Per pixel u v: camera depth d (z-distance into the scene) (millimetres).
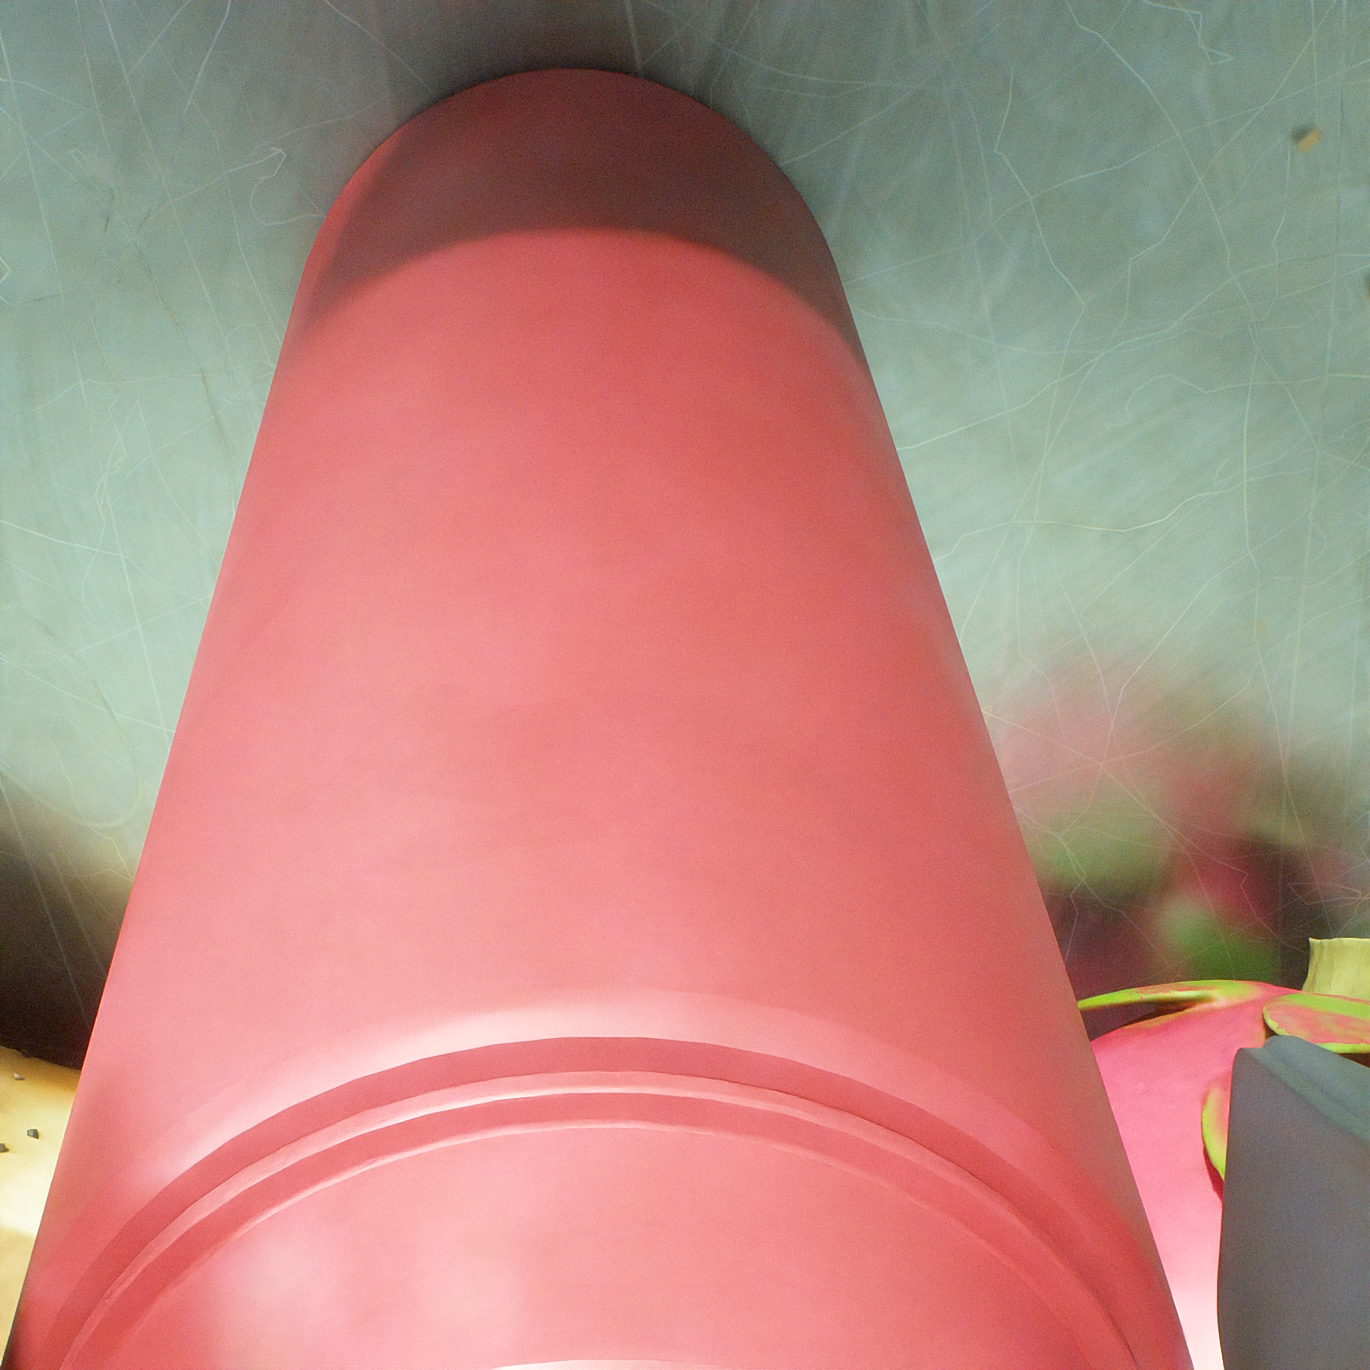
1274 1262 96
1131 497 238
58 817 255
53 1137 243
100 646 244
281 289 225
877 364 230
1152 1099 232
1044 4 213
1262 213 223
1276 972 269
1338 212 223
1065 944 266
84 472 234
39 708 248
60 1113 246
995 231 223
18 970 265
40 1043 271
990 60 215
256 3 211
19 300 225
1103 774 255
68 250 223
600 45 214
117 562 239
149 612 242
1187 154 220
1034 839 259
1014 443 235
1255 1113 99
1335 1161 89
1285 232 224
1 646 244
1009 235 224
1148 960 268
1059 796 256
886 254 224
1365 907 265
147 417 231
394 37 213
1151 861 261
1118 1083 237
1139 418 233
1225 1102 226
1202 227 224
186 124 217
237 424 232
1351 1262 87
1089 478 237
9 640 244
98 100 215
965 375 231
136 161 218
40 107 216
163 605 242
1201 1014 242
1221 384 232
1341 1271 88
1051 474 236
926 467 236
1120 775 255
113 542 238
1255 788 256
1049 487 237
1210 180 221
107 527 237
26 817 255
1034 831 258
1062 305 227
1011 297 227
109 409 231
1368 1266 86
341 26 212
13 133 217
